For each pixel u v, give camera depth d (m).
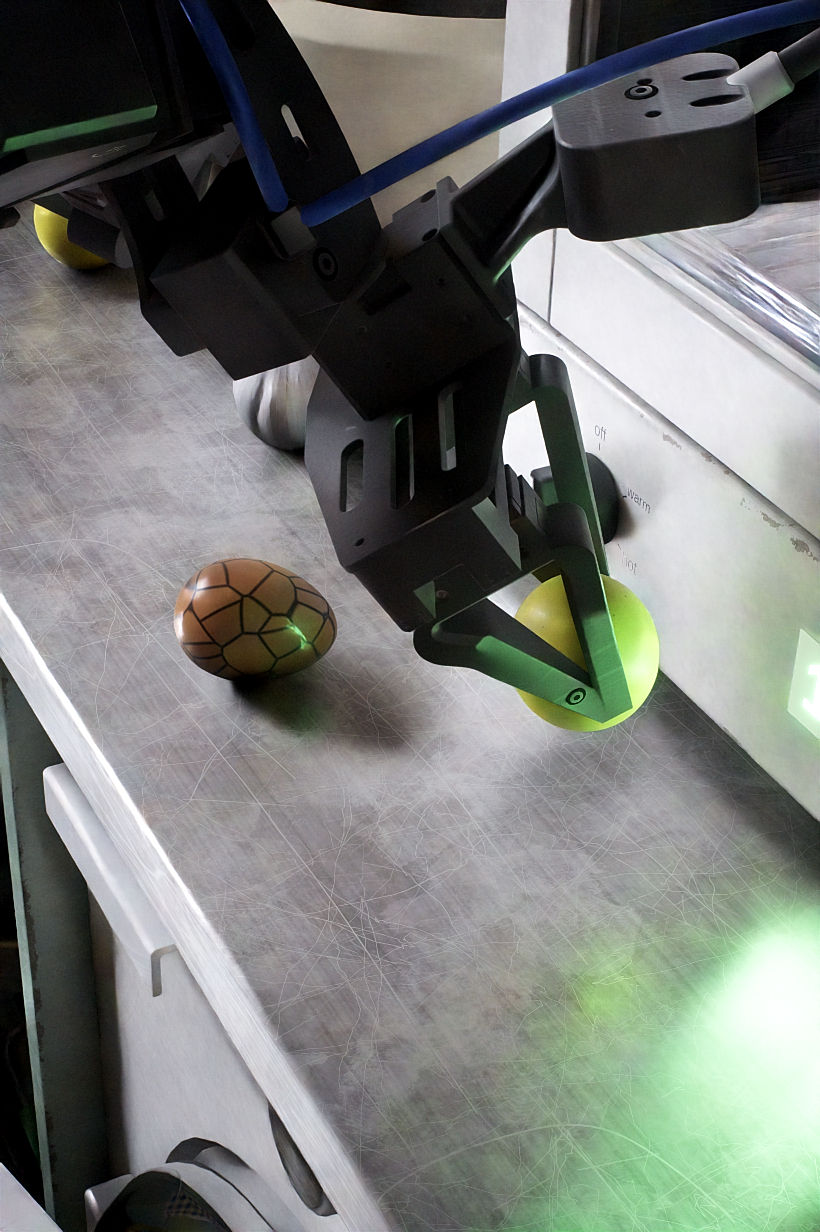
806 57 0.498
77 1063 1.026
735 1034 0.574
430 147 0.464
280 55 0.491
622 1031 0.574
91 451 0.829
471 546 0.491
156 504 0.797
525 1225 0.518
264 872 0.624
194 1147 0.922
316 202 0.473
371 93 0.812
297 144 0.511
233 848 0.632
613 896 0.619
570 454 0.597
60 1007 1.001
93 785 0.680
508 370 0.515
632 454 0.673
